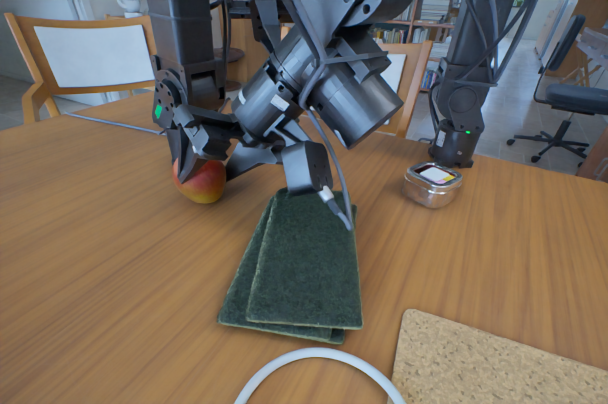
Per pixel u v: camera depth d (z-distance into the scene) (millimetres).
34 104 906
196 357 221
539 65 5434
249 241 323
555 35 4929
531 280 292
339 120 258
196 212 360
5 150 469
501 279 292
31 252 299
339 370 217
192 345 228
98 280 274
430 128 2732
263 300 237
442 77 400
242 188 406
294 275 255
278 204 336
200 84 373
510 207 392
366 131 250
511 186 435
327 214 323
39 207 357
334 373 215
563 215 382
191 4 323
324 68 232
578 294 281
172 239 321
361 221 357
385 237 336
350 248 284
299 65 257
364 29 261
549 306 269
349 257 273
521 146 2480
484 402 200
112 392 200
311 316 229
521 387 208
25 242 310
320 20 221
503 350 229
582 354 233
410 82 821
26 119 795
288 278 253
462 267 303
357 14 212
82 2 2326
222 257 302
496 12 345
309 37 215
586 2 4164
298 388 206
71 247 306
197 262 296
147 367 214
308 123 607
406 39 3610
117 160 456
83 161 450
